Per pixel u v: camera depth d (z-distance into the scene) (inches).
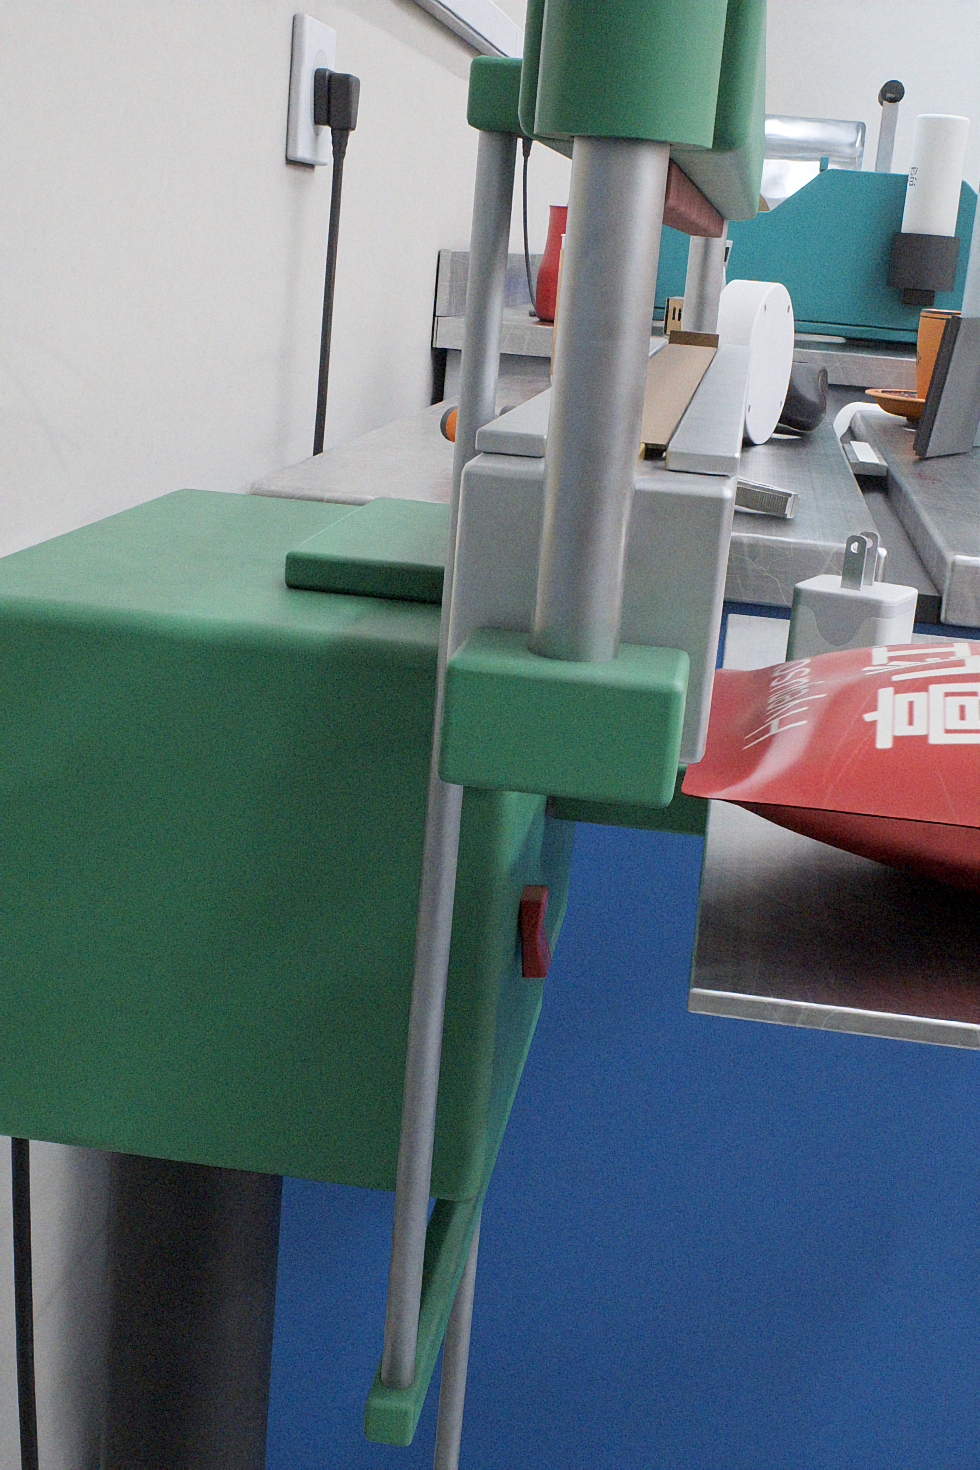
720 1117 34.93
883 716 15.88
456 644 12.47
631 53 10.44
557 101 10.68
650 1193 35.47
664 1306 35.97
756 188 21.07
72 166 32.06
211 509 24.34
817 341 76.44
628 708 11.24
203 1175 22.71
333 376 54.01
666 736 11.25
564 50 10.59
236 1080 18.66
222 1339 23.38
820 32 155.25
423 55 61.84
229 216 41.73
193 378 40.44
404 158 60.66
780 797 15.28
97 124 33.00
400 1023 18.28
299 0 45.53
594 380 11.11
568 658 11.51
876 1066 34.28
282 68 44.70
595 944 34.49
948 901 16.52
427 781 17.67
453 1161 18.54
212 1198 22.81
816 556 31.93
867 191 72.90
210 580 19.58
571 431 11.21
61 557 20.15
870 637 22.74
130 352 36.15
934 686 16.19
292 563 19.40
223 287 41.91
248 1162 18.87
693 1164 35.22
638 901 34.18
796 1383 35.96
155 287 37.20
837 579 23.76
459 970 18.07
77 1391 40.55
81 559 20.13
